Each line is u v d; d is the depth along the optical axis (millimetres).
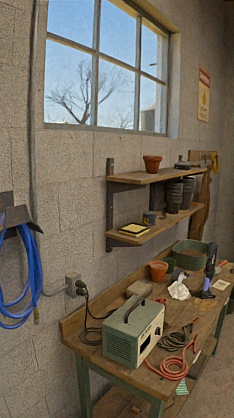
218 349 2095
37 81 803
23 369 953
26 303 932
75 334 1119
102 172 1189
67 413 1260
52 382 1118
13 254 856
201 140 2274
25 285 918
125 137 1290
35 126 841
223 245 3194
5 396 879
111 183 1214
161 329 1082
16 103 759
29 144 836
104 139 1158
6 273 840
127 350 904
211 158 2549
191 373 1598
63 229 1043
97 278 1296
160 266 1659
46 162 912
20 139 802
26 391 978
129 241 1174
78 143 1028
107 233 1240
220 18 2383
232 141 2871
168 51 1693
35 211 887
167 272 1713
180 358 946
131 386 969
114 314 1000
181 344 1015
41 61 796
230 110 2800
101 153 1159
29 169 856
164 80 1751
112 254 1373
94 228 1210
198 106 2088
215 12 2222
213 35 2230
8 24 656
